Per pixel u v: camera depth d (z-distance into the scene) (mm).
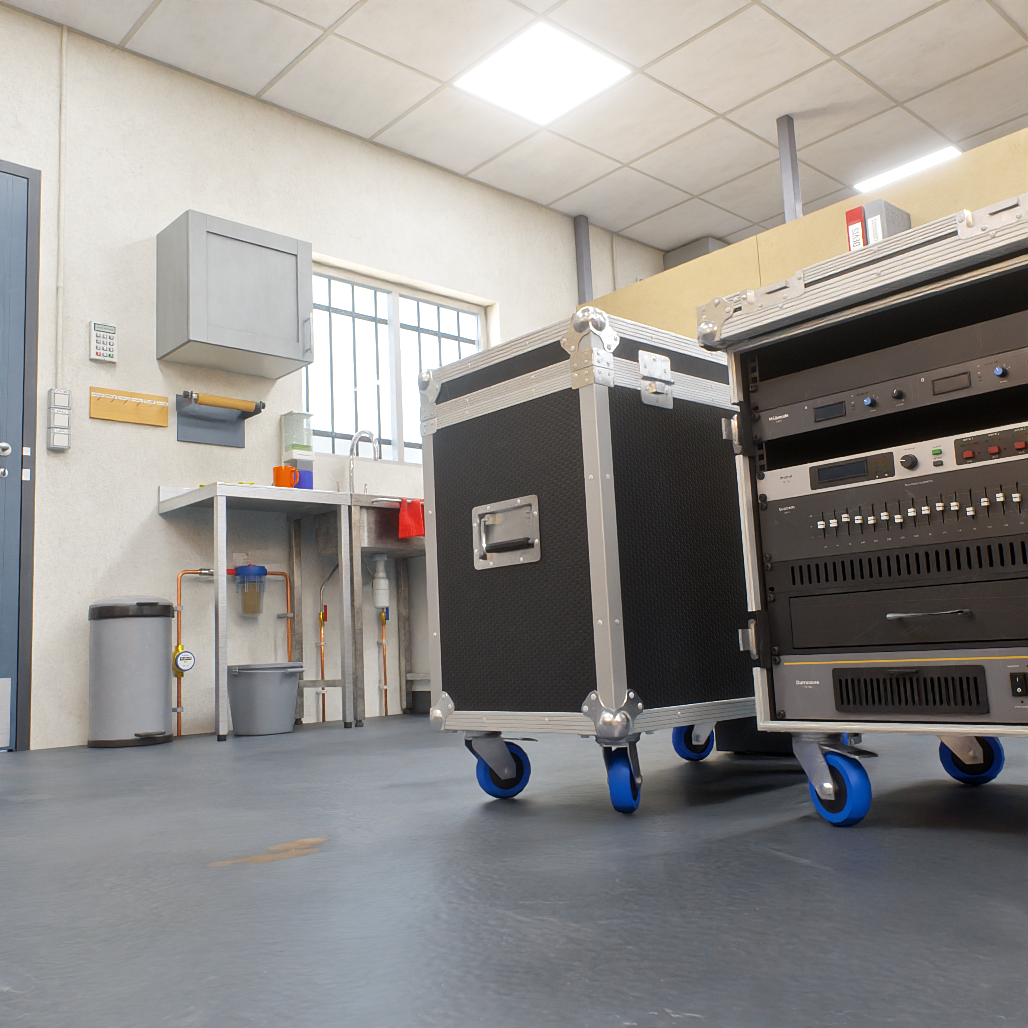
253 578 3945
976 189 4028
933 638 1248
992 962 761
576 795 1731
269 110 4445
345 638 3762
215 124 4247
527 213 5516
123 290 3867
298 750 2883
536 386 1588
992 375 1215
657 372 1603
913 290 1269
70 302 3721
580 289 5688
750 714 1650
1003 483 1198
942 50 4289
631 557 1501
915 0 3940
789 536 1410
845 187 5549
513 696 1586
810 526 1386
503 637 1612
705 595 1613
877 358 1328
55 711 3487
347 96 4413
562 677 1508
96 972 848
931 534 1259
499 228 5347
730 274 4899
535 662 1554
